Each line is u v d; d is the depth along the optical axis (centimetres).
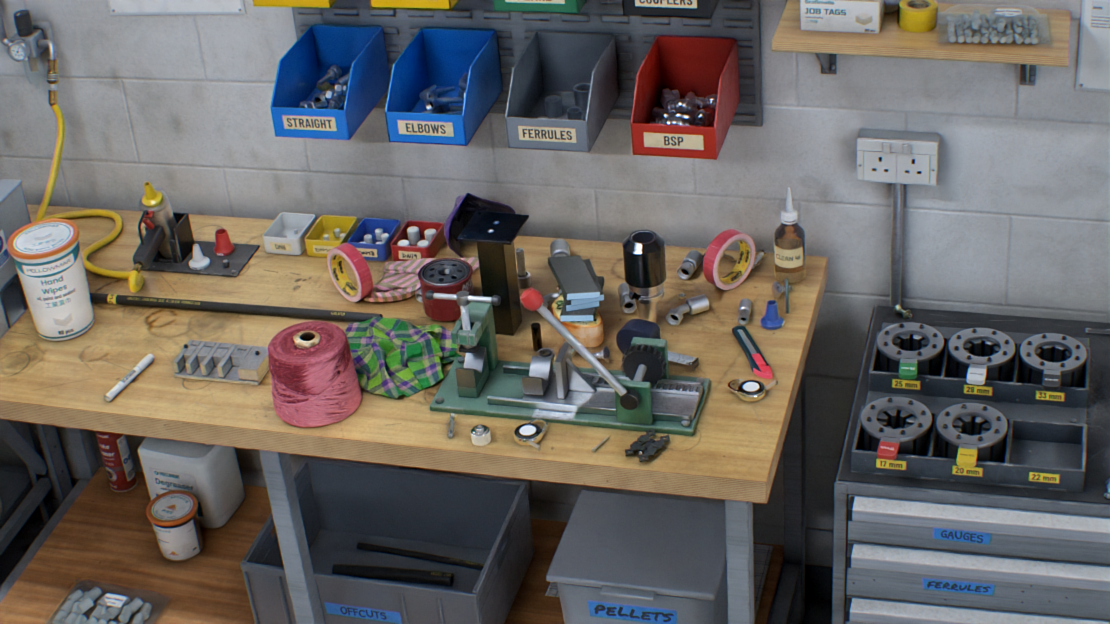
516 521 366.3
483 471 299.7
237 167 371.3
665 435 295.8
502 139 350.3
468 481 374.7
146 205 350.2
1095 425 304.6
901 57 318.0
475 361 311.3
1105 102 311.4
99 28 361.9
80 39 364.6
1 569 423.4
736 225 346.3
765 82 328.2
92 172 382.6
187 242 360.7
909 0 302.7
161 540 387.2
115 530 401.0
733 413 301.1
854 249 342.0
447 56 340.8
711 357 315.7
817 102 327.5
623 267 343.9
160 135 372.3
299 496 381.3
